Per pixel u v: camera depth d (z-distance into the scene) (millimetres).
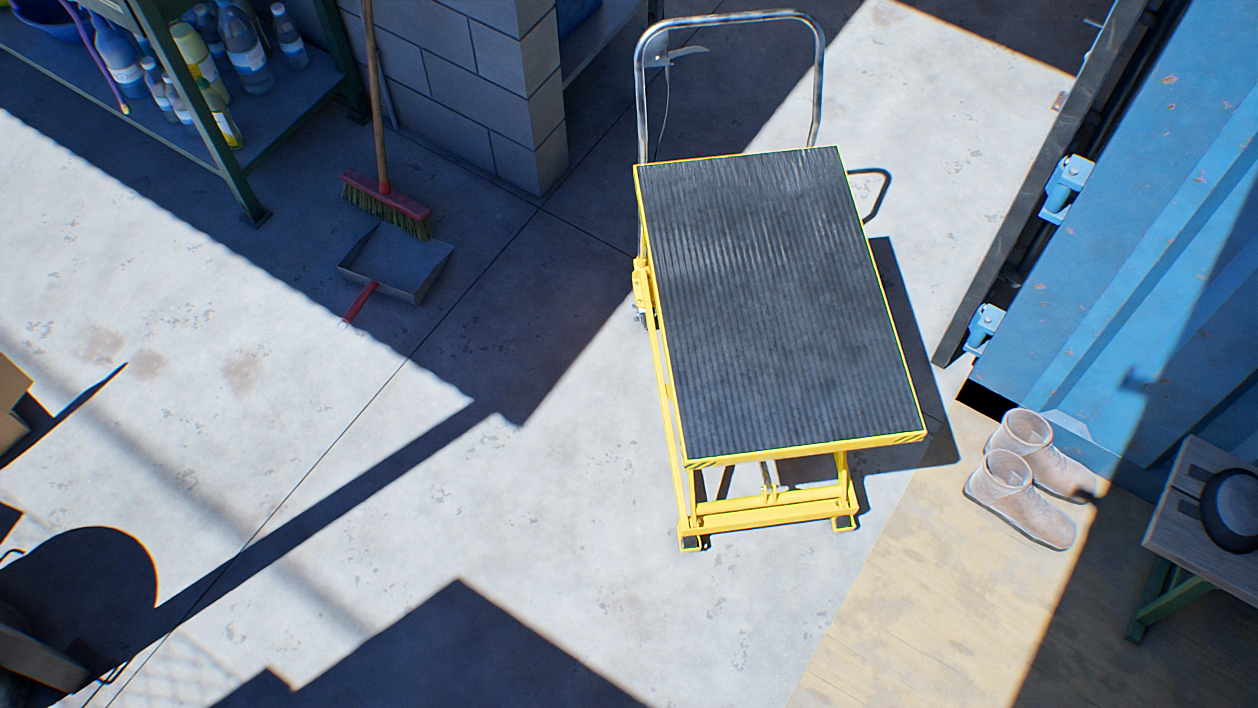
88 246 2822
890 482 2463
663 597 2321
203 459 2493
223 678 2226
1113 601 2313
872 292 1982
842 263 2018
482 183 2932
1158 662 2242
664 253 2030
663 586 2334
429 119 2919
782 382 1881
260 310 2713
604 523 2411
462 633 2279
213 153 2610
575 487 2457
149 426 2539
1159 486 2363
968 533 2397
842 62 3180
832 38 3234
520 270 2778
